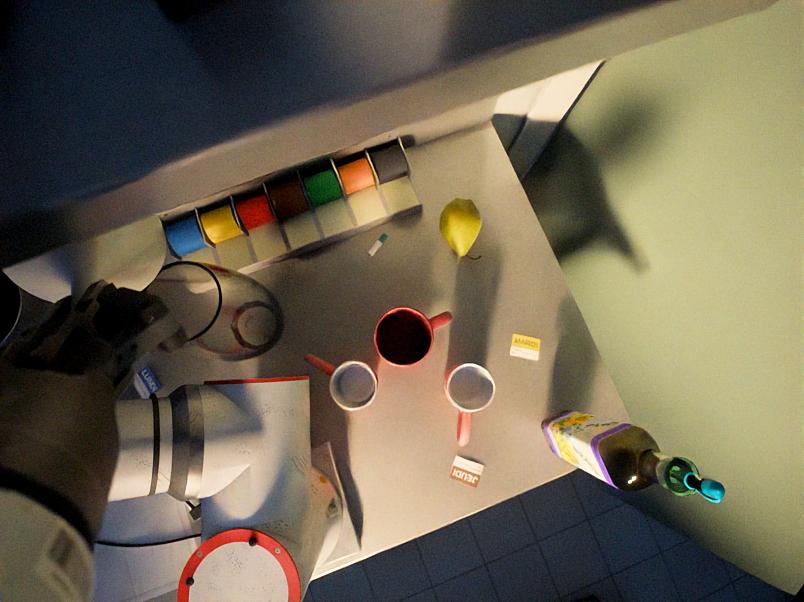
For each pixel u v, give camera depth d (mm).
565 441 532
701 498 878
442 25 125
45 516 99
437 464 610
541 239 675
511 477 606
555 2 127
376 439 616
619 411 624
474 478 605
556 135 896
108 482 137
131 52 123
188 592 371
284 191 622
